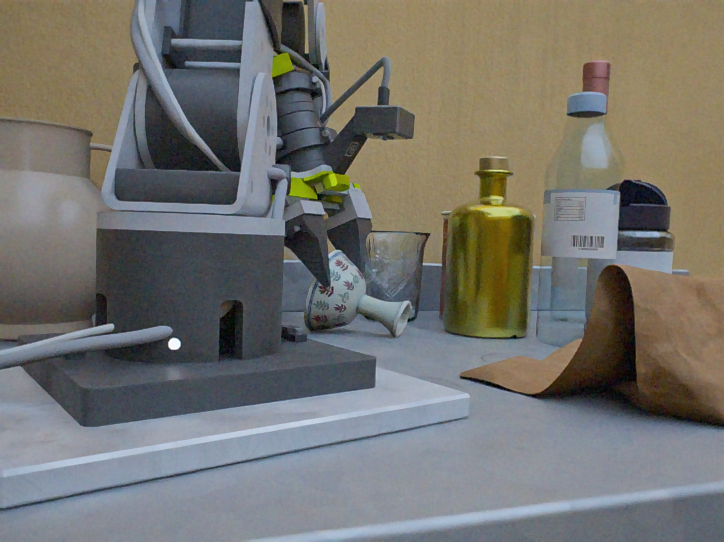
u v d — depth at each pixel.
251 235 0.303
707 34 0.981
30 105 0.677
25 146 0.480
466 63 0.846
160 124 0.324
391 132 0.545
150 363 0.289
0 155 0.478
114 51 0.701
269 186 0.360
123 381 0.253
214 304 0.294
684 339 0.332
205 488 0.219
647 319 0.324
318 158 0.579
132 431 0.238
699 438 0.300
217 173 0.303
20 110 0.674
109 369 0.274
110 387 0.244
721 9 0.987
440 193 0.846
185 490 0.217
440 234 0.850
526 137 0.885
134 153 0.328
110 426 0.243
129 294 0.292
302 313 0.733
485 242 0.585
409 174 0.829
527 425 0.311
